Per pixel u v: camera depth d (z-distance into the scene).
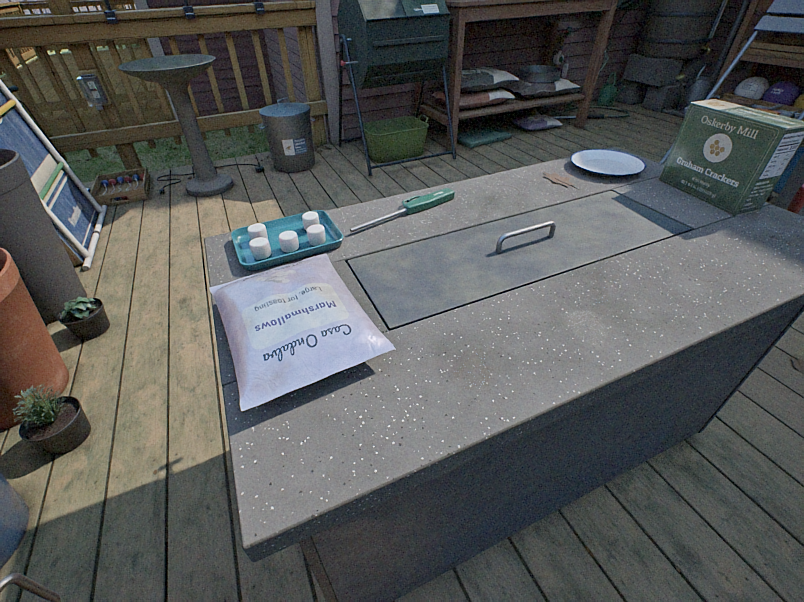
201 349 1.397
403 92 3.057
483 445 0.436
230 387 0.493
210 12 2.305
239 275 0.679
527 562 0.866
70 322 1.404
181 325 1.498
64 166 2.019
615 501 0.959
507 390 0.477
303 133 2.518
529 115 3.241
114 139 2.477
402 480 0.404
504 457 0.592
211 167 2.394
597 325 0.558
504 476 0.640
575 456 0.735
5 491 0.902
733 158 0.764
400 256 0.711
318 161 2.785
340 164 2.728
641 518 0.928
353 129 3.063
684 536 0.896
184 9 2.245
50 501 1.000
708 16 3.025
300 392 0.484
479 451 0.441
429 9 2.194
